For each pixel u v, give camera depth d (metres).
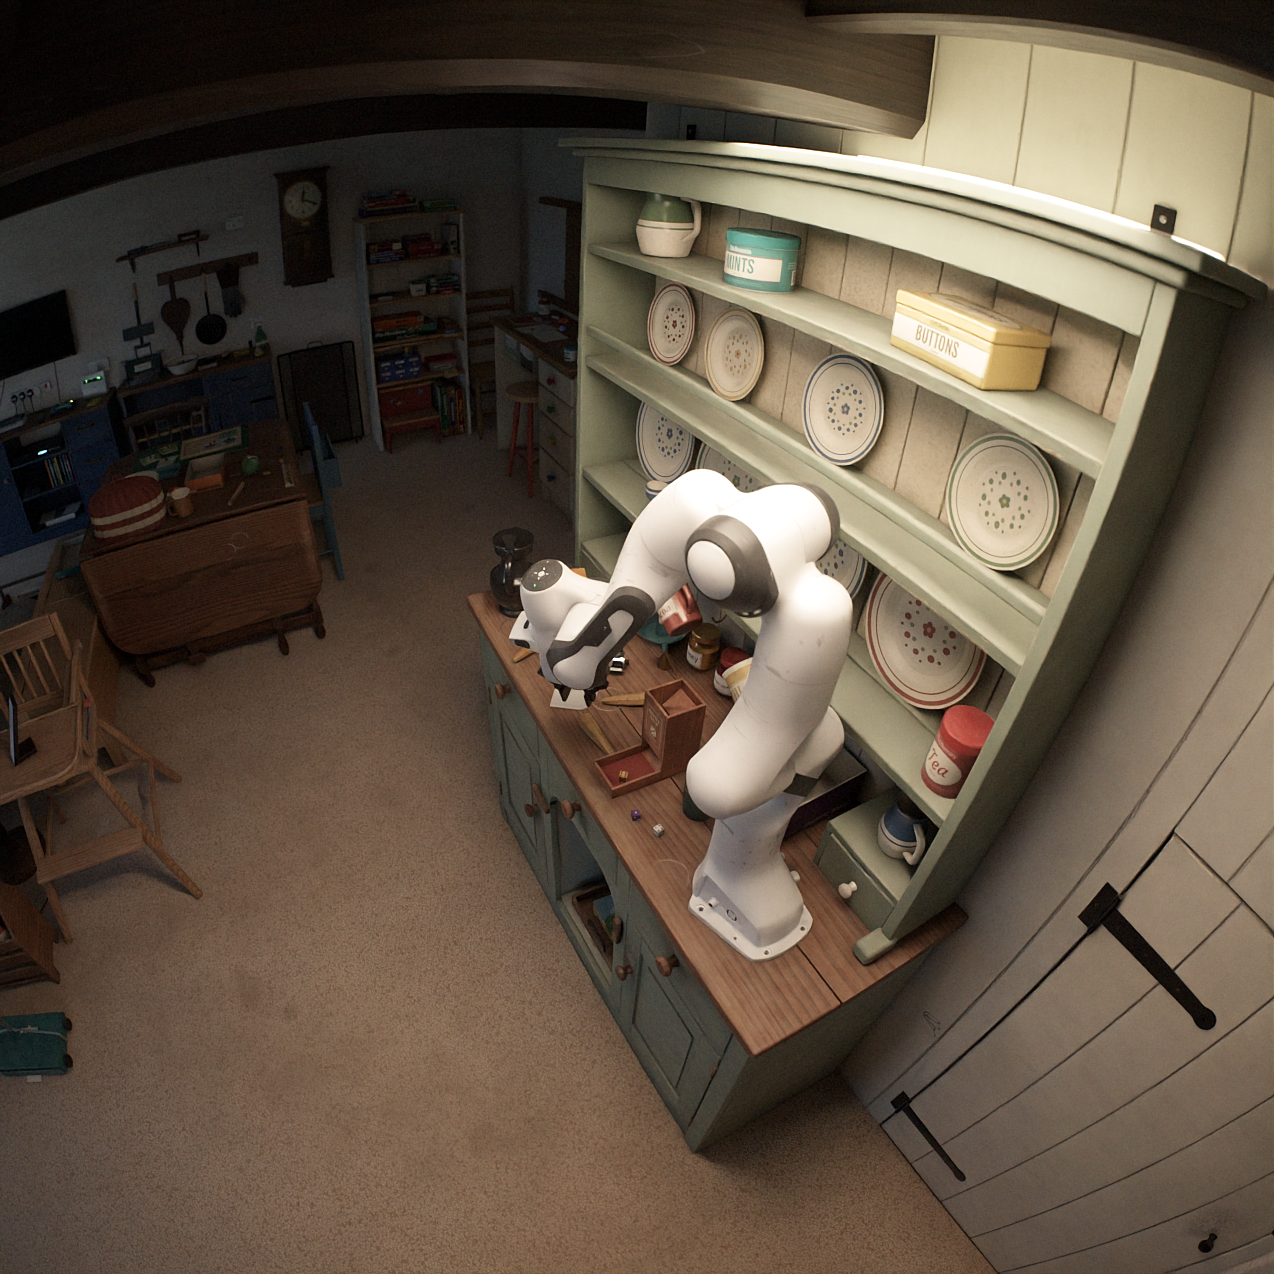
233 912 1.960
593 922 1.956
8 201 1.312
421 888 2.124
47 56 0.322
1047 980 1.019
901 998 1.404
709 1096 1.287
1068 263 0.555
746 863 1.082
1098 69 0.550
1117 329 0.675
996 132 0.716
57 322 3.134
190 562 2.434
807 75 0.698
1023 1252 1.118
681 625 1.464
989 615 0.833
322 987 1.816
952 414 0.942
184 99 0.438
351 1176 1.398
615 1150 1.539
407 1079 1.638
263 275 3.809
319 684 2.811
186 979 1.749
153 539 2.312
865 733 1.061
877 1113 1.585
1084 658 0.801
